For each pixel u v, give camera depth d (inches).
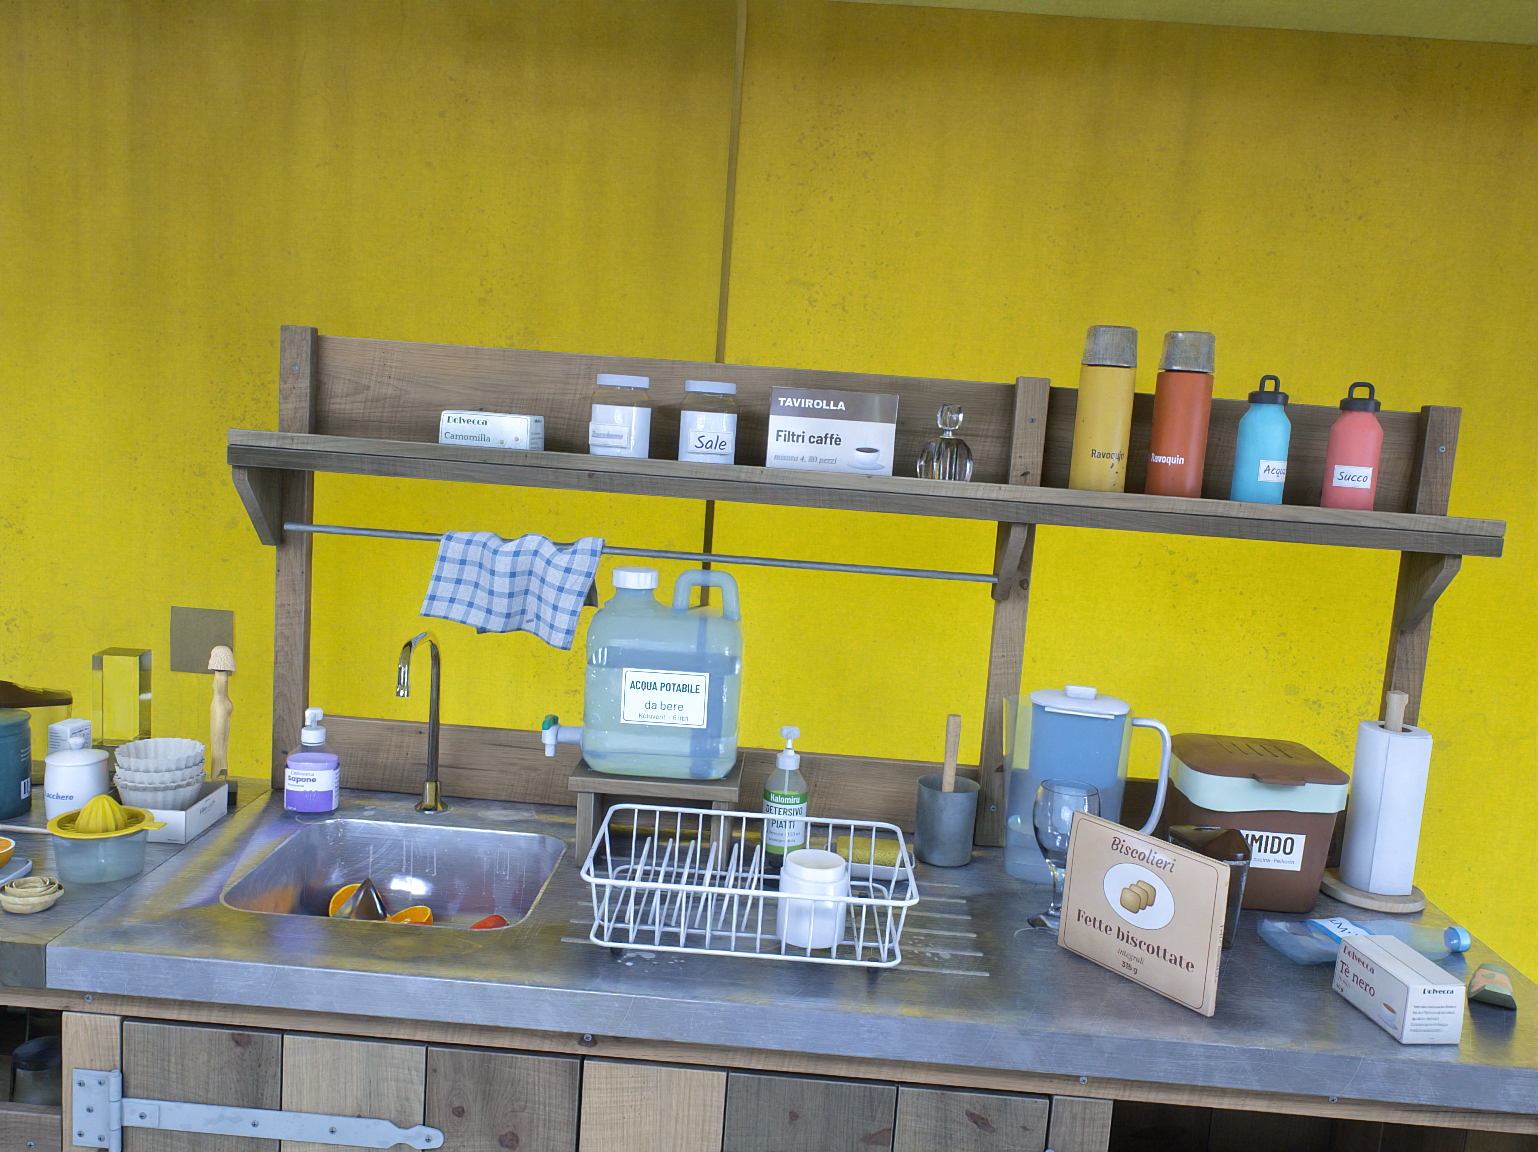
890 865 66.34
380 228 74.65
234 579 77.73
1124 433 66.42
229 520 77.28
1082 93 72.34
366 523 76.93
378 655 77.96
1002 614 71.34
